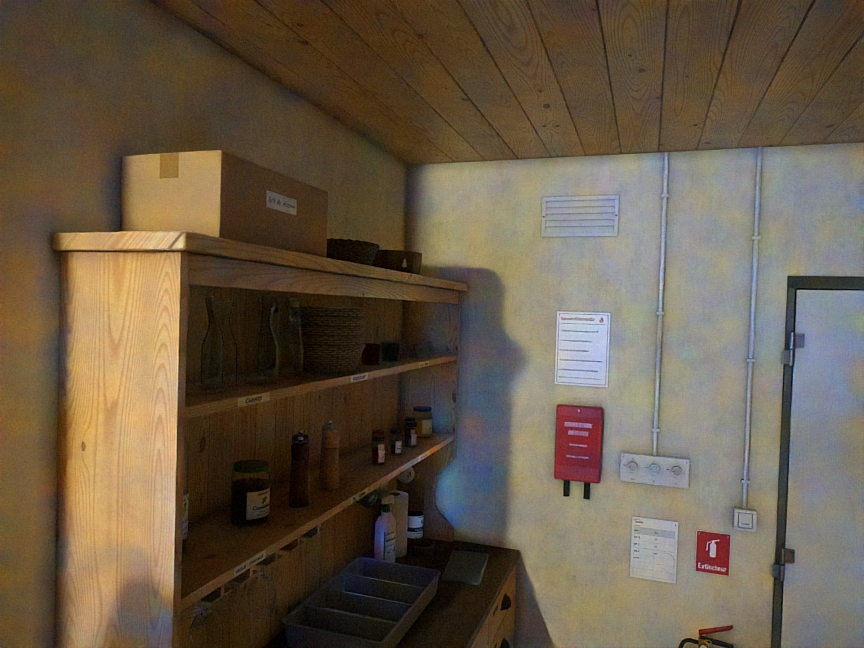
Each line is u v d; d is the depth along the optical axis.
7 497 1.077
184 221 1.209
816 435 2.263
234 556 1.306
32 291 1.107
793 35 1.402
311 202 1.499
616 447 2.494
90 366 1.135
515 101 1.896
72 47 1.164
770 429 2.315
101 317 1.125
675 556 2.423
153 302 1.087
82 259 1.138
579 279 2.532
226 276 1.191
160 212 1.228
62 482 1.160
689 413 2.404
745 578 2.348
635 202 2.458
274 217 1.355
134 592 1.108
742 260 2.338
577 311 2.536
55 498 1.166
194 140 1.482
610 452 2.501
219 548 1.346
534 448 2.600
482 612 2.061
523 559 2.621
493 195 2.643
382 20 1.392
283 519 1.542
